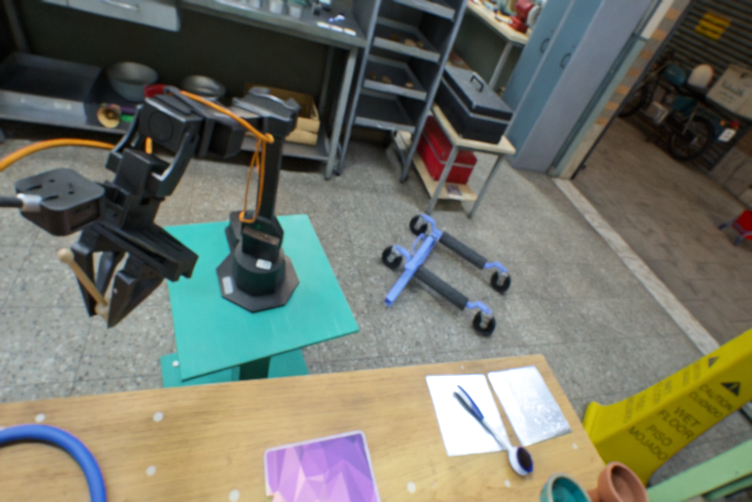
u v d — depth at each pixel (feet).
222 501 1.674
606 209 11.837
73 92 6.856
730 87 15.602
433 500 1.941
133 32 7.290
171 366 4.604
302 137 7.850
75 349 4.447
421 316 6.447
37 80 6.745
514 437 2.329
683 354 7.947
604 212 11.637
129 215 1.207
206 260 3.171
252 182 7.510
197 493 1.666
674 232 12.228
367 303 6.280
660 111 18.456
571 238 9.890
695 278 10.475
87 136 6.976
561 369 6.593
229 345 2.724
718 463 2.098
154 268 1.262
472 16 16.442
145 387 4.397
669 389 4.836
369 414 2.149
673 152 18.119
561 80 10.151
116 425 1.747
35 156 6.272
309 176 8.235
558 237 9.719
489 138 7.551
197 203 6.662
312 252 3.608
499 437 2.258
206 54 7.853
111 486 1.594
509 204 10.131
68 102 6.293
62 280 4.969
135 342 4.711
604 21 9.333
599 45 9.741
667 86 20.055
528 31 11.969
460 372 2.539
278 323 2.969
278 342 2.857
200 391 1.958
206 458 1.766
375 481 1.919
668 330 8.378
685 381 4.658
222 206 6.799
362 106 9.345
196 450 1.775
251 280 2.937
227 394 1.989
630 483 2.079
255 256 2.992
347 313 3.240
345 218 7.625
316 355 5.345
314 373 5.151
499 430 2.328
